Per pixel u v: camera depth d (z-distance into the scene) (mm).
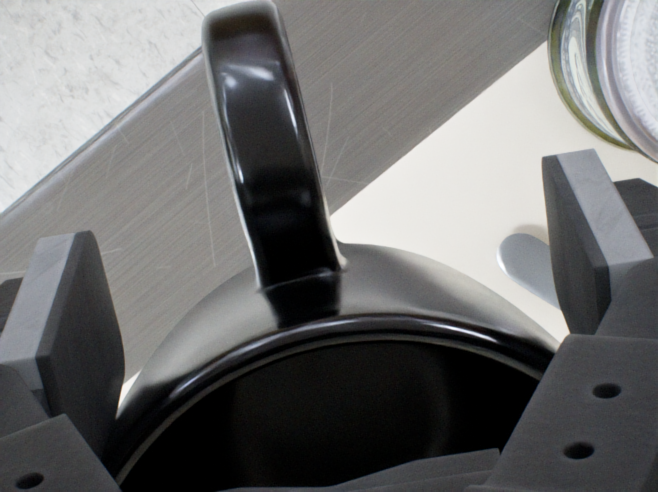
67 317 168
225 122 181
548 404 120
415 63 441
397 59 441
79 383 168
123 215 449
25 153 1364
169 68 1351
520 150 442
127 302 453
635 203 176
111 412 183
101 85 1354
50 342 159
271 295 189
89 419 171
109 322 191
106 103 1357
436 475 125
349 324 169
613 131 392
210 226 449
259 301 188
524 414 119
